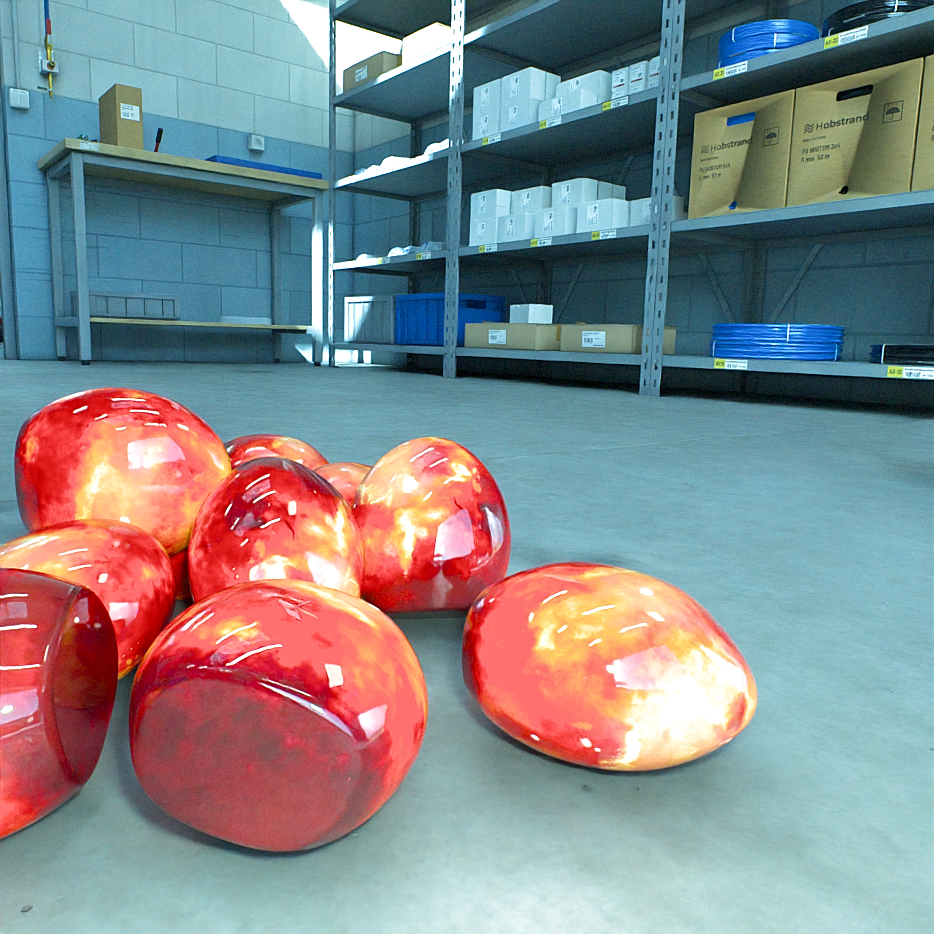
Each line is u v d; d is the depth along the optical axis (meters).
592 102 2.533
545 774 0.264
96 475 0.342
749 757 0.279
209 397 1.799
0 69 3.491
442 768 0.266
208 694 0.196
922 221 2.079
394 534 0.373
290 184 3.712
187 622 0.215
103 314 3.415
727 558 0.543
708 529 0.629
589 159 3.075
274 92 4.174
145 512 0.347
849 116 1.871
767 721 0.306
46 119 3.547
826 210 1.869
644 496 0.760
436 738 0.286
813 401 2.295
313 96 4.311
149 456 0.346
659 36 2.777
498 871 0.215
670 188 2.210
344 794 0.197
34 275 3.602
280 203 4.110
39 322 3.640
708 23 2.644
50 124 3.559
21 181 3.520
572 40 2.883
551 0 2.523
